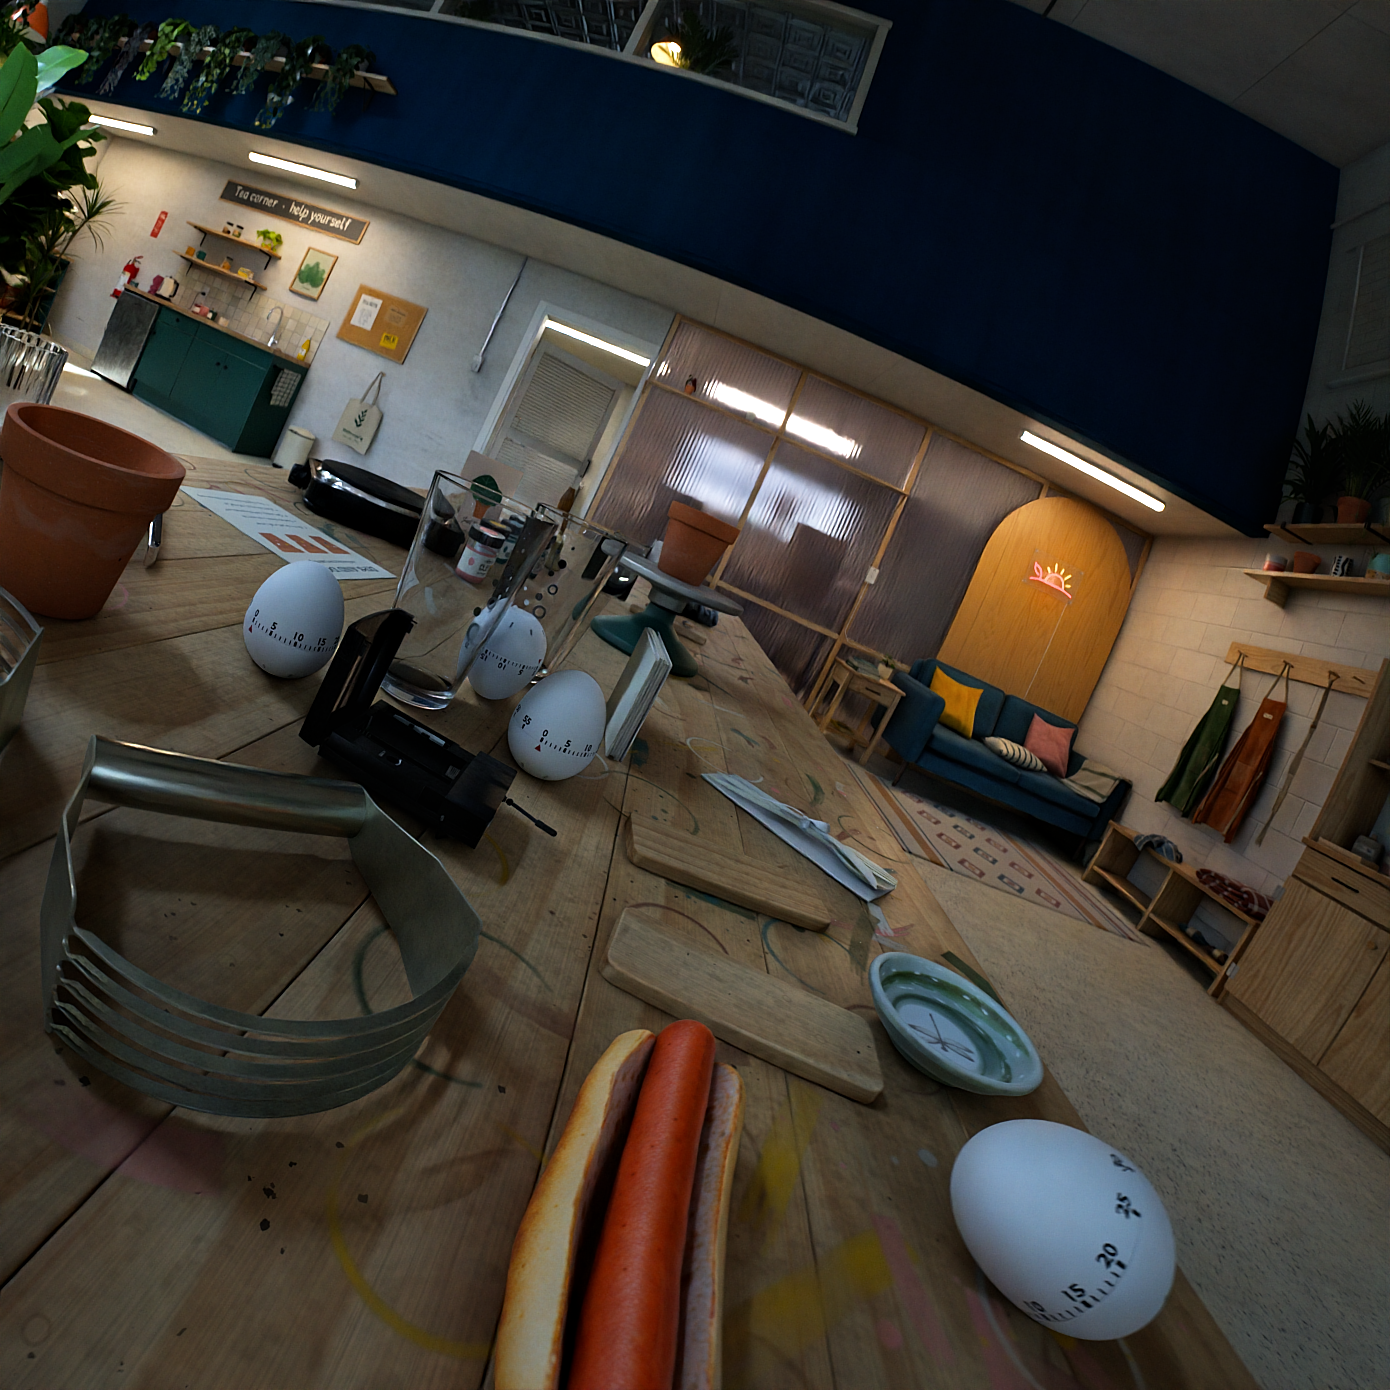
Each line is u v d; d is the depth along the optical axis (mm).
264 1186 105
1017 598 4244
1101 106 3283
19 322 6211
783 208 3791
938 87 3578
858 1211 136
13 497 287
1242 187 2994
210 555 520
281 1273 87
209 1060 114
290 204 5998
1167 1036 1431
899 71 3647
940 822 3233
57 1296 66
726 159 3894
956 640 4342
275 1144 117
